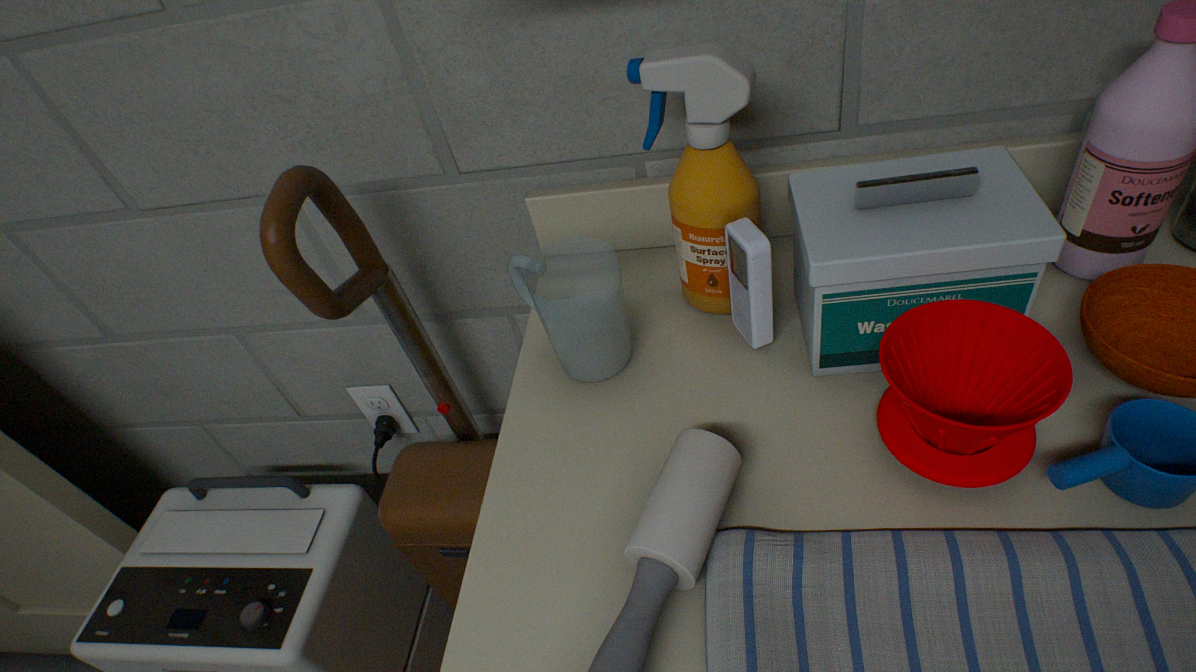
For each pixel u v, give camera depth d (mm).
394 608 1080
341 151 714
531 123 669
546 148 687
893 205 515
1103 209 546
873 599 438
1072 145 611
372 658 1011
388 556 1072
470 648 470
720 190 555
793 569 456
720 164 546
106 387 1069
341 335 927
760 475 522
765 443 542
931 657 409
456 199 745
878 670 409
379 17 609
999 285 498
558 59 620
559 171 708
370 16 609
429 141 696
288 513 988
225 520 1000
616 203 703
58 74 680
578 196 701
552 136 677
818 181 554
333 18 614
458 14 600
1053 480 440
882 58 592
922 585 437
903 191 505
